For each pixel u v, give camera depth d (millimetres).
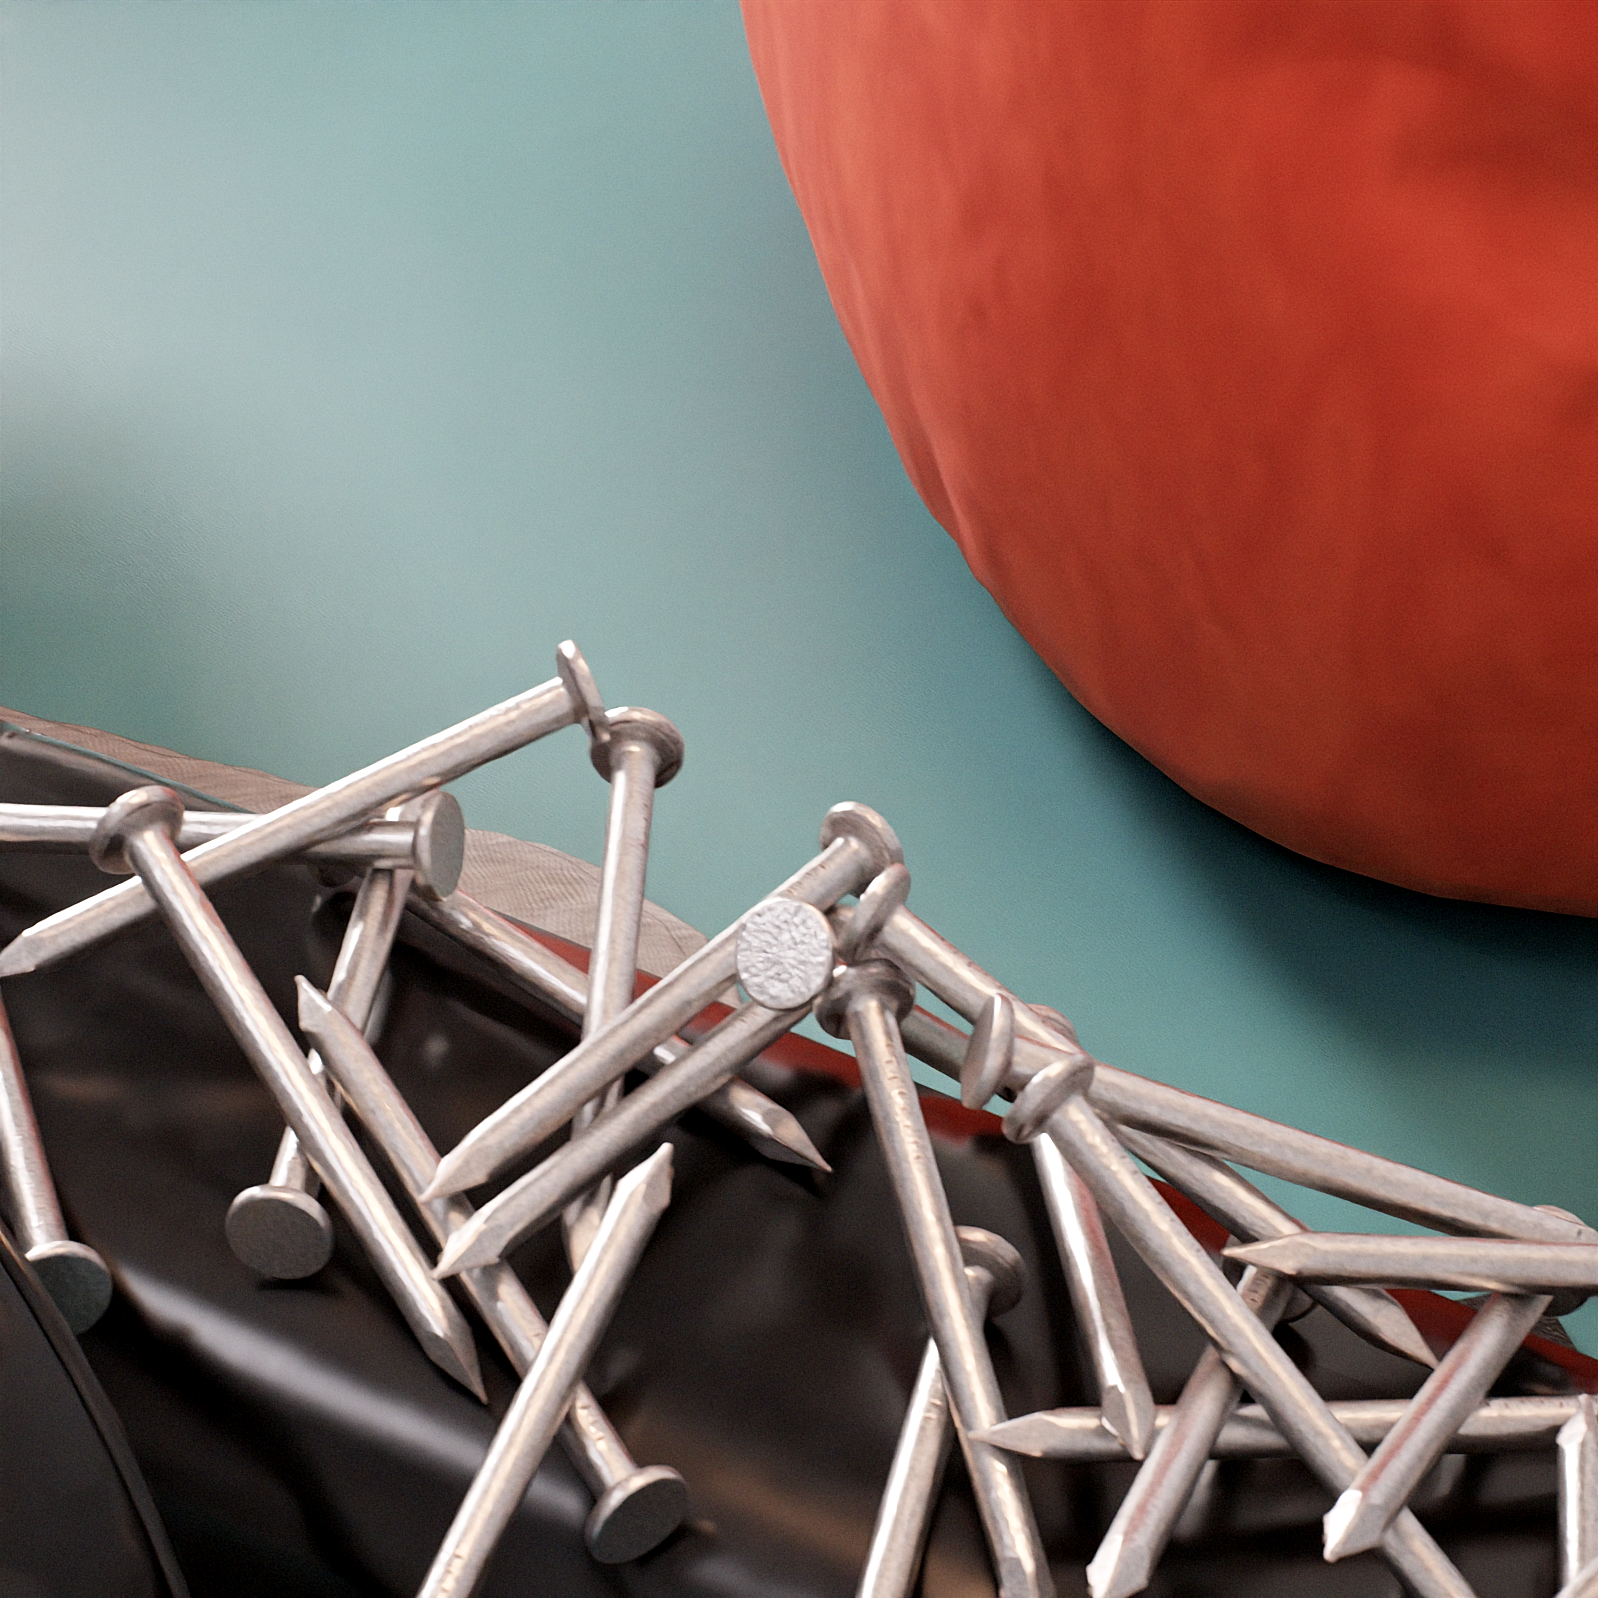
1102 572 584
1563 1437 310
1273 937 605
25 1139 330
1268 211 535
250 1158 335
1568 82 516
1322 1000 596
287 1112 327
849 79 609
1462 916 611
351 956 343
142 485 677
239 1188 333
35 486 675
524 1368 315
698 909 604
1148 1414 304
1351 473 545
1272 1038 589
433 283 727
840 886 349
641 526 675
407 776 347
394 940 356
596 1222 327
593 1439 310
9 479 676
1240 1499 313
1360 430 541
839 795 625
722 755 631
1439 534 544
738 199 753
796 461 691
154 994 350
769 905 330
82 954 344
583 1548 314
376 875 349
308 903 359
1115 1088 319
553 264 733
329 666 643
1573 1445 308
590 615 656
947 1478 313
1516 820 574
